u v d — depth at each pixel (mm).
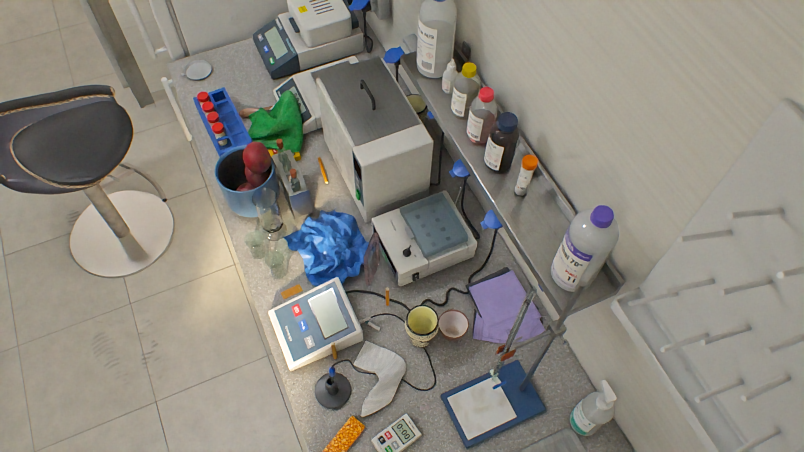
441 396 1564
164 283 2719
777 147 802
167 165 3042
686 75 929
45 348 2563
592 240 1128
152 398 2464
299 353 1585
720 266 980
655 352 1175
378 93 1711
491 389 1573
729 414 1106
